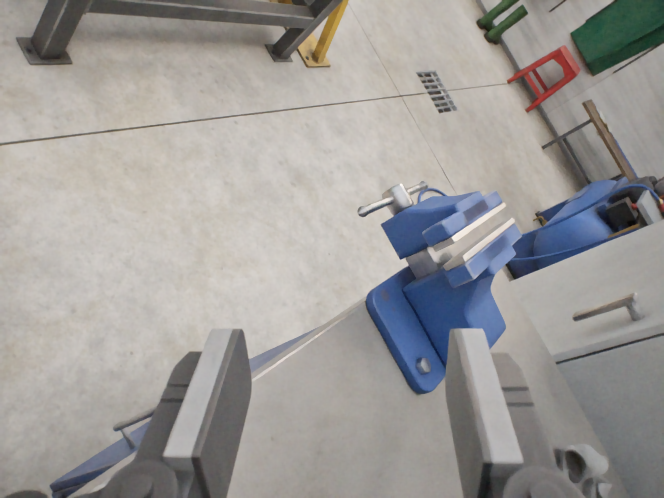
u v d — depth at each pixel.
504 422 0.093
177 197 1.524
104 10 1.344
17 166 1.240
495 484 0.087
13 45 1.359
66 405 1.107
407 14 3.339
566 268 1.521
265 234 1.706
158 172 1.513
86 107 1.435
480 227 2.816
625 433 0.900
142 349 1.269
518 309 0.816
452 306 0.566
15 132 1.270
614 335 0.871
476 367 0.105
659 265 1.095
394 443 0.515
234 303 1.511
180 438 0.093
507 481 0.082
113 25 1.620
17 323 1.106
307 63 2.272
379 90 2.656
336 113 2.292
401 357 0.557
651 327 0.830
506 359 0.112
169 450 0.091
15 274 1.142
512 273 2.835
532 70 4.376
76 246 1.260
